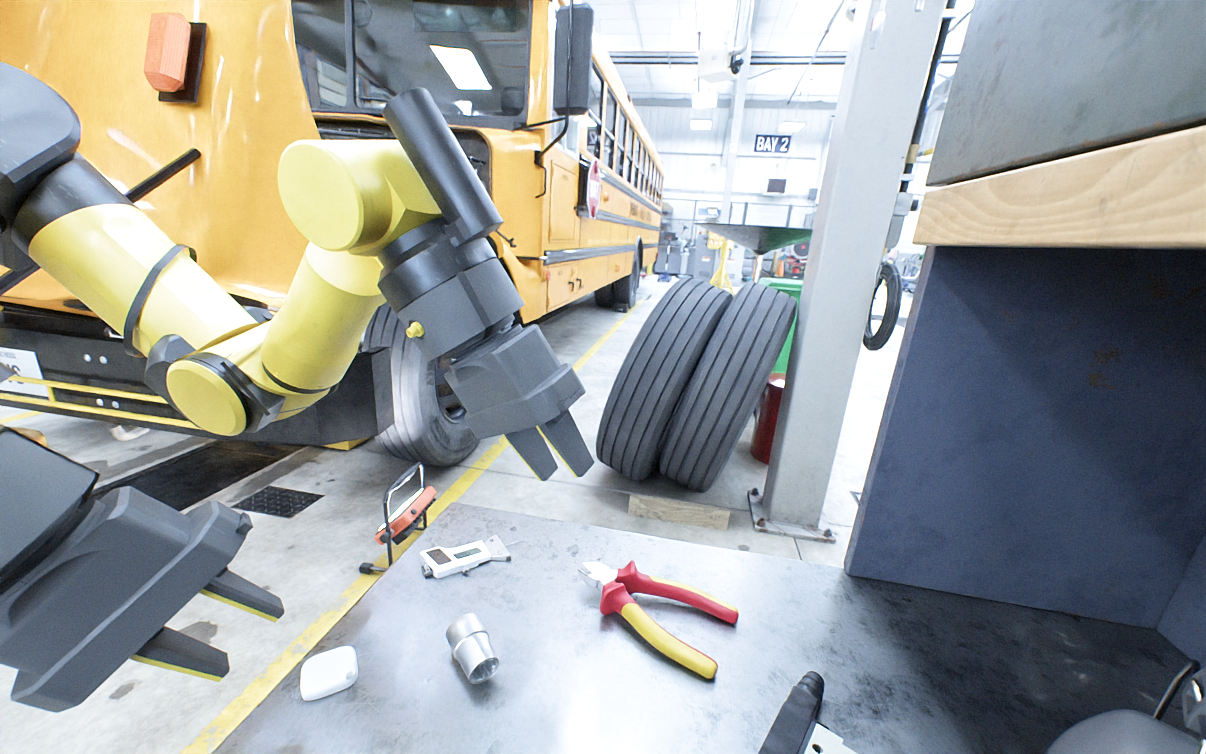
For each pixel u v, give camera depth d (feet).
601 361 15.646
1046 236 0.862
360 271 1.300
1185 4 0.670
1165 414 1.408
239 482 7.304
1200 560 1.486
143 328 1.430
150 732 3.806
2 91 1.321
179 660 0.977
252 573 5.493
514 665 1.292
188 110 3.460
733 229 9.013
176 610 0.924
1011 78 1.042
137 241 1.448
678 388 6.318
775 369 11.852
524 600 1.523
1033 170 0.920
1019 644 1.488
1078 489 1.510
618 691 1.239
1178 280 1.313
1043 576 1.609
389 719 1.131
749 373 6.074
